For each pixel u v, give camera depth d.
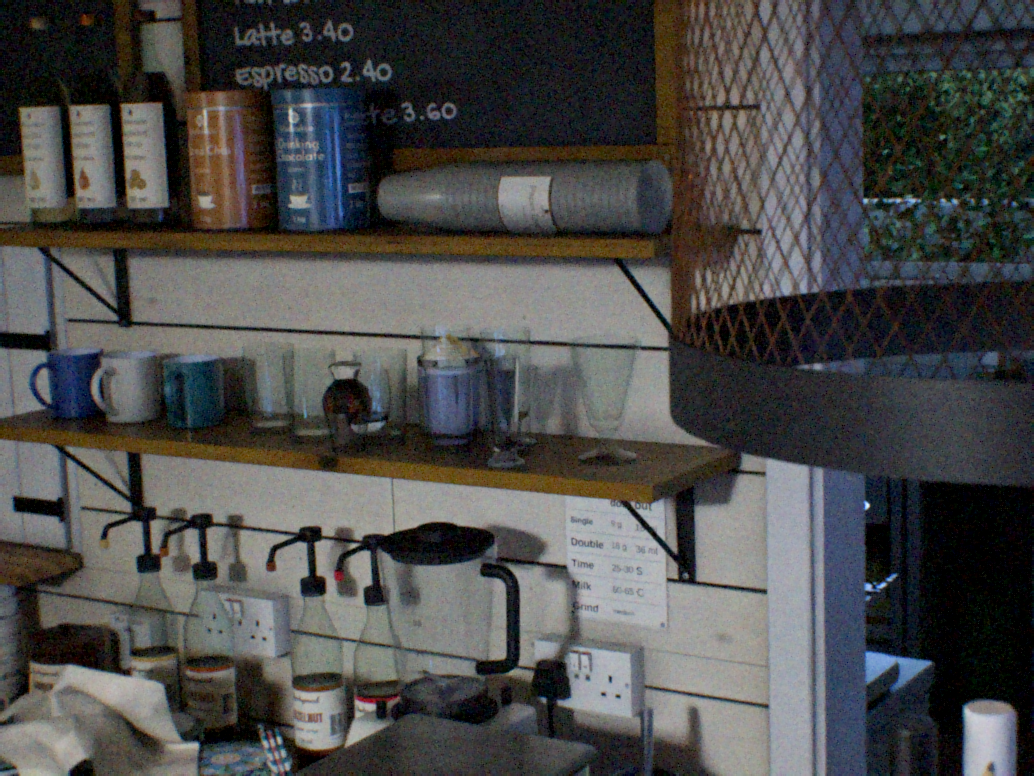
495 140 2.419
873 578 5.454
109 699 2.409
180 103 2.712
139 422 2.646
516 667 2.549
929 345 0.865
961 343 0.866
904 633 5.318
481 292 2.481
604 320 2.386
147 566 2.720
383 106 2.505
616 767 2.482
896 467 0.598
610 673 2.418
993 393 0.578
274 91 2.381
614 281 2.370
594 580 2.452
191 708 2.686
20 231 2.619
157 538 2.872
